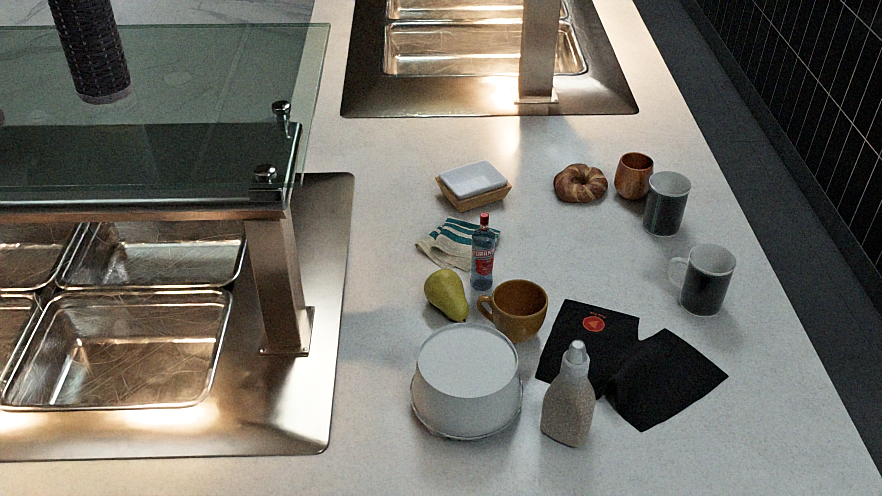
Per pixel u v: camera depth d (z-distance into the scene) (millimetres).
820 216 2995
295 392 1203
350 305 1353
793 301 2662
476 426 1112
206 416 1168
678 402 1193
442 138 1760
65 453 1117
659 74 1992
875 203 2629
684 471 1103
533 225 1523
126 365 1369
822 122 2968
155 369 1362
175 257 1587
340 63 2031
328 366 1243
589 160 1695
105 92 1132
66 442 1132
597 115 1838
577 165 1617
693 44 4140
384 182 1630
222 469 1103
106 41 1098
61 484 1084
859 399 2344
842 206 2837
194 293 1369
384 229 1512
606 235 1501
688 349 1275
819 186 2998
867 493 1077
